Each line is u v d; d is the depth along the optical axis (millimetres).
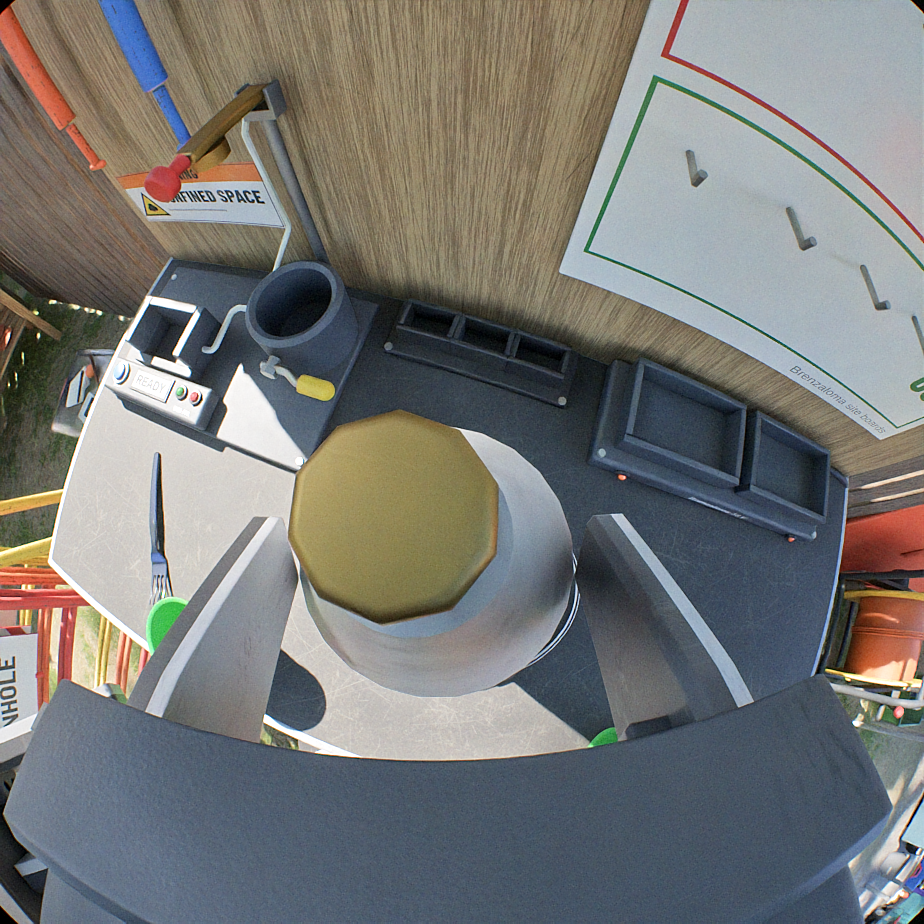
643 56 118
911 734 659
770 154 136
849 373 255
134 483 406
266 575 78
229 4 104
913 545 801
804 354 272
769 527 397
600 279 313
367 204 312
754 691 367
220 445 419
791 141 119
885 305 139
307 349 371
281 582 86
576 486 419
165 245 443
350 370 435
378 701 367
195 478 410
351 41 149
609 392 411
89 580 375
